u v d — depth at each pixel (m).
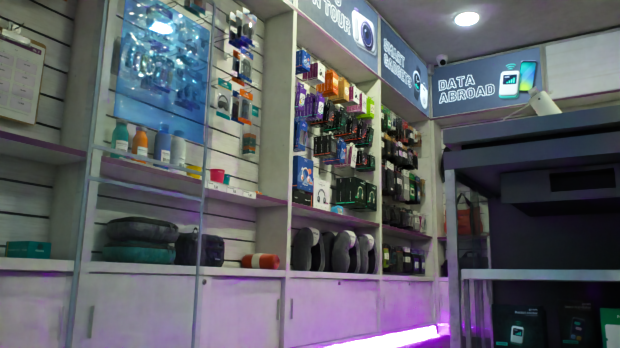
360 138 3.822
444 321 4.738
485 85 4.935
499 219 1.779
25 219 1.819
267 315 2.650
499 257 1.756
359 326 3.512
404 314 4.160
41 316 1.645
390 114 4.452
